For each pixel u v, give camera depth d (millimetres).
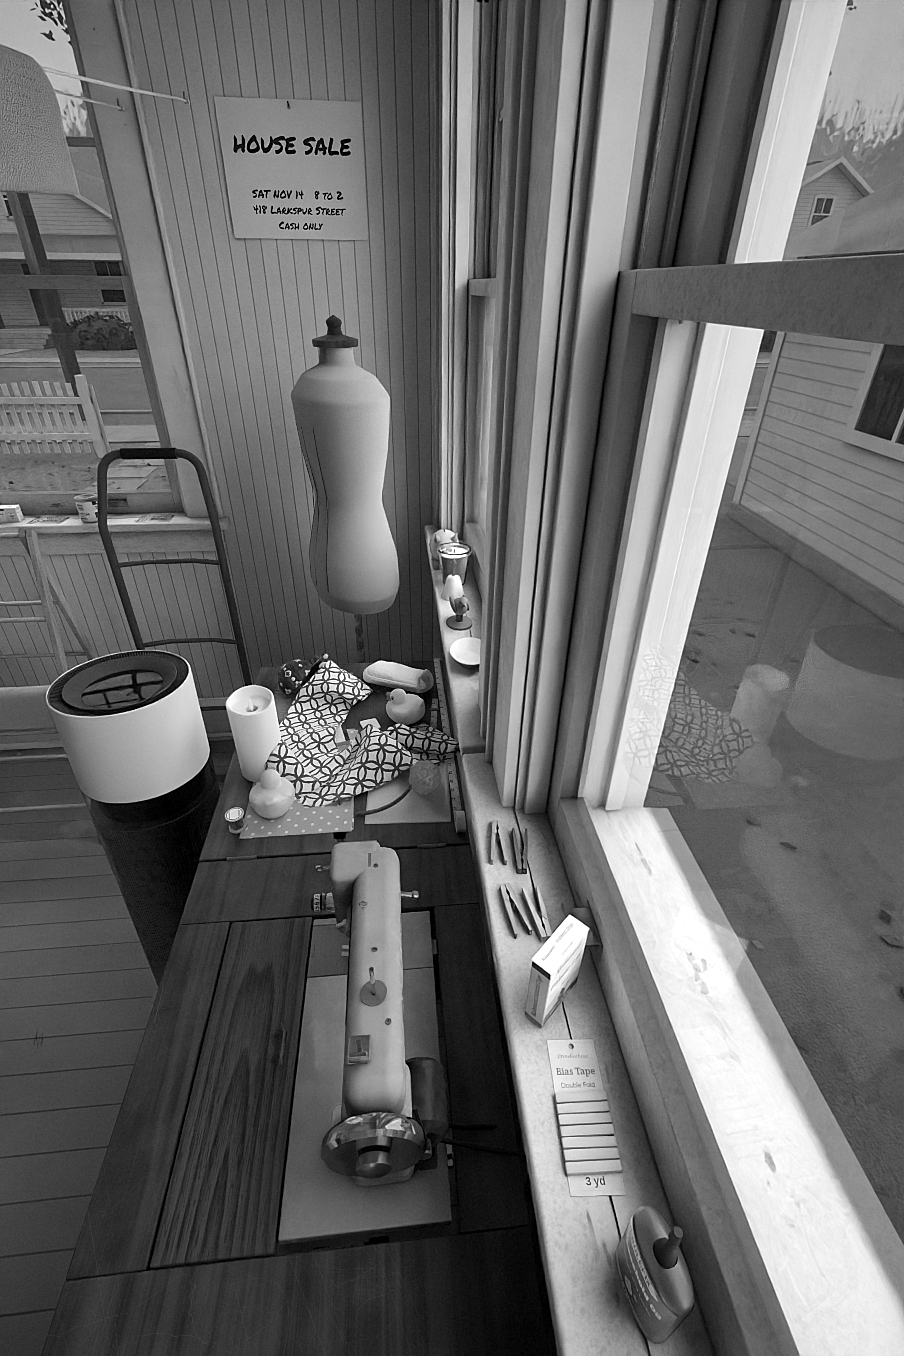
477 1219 645
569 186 511
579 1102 577
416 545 2147
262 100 1485
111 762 1052
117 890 1864
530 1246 627
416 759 1261
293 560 2135
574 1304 464
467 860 1047
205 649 2294
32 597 2121
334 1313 585
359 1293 596
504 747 861
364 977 649
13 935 1732
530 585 710
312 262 1675
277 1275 607
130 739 1041
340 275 1697
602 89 468
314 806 1148
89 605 2156
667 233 524
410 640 2355
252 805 1102
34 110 763
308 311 1736
